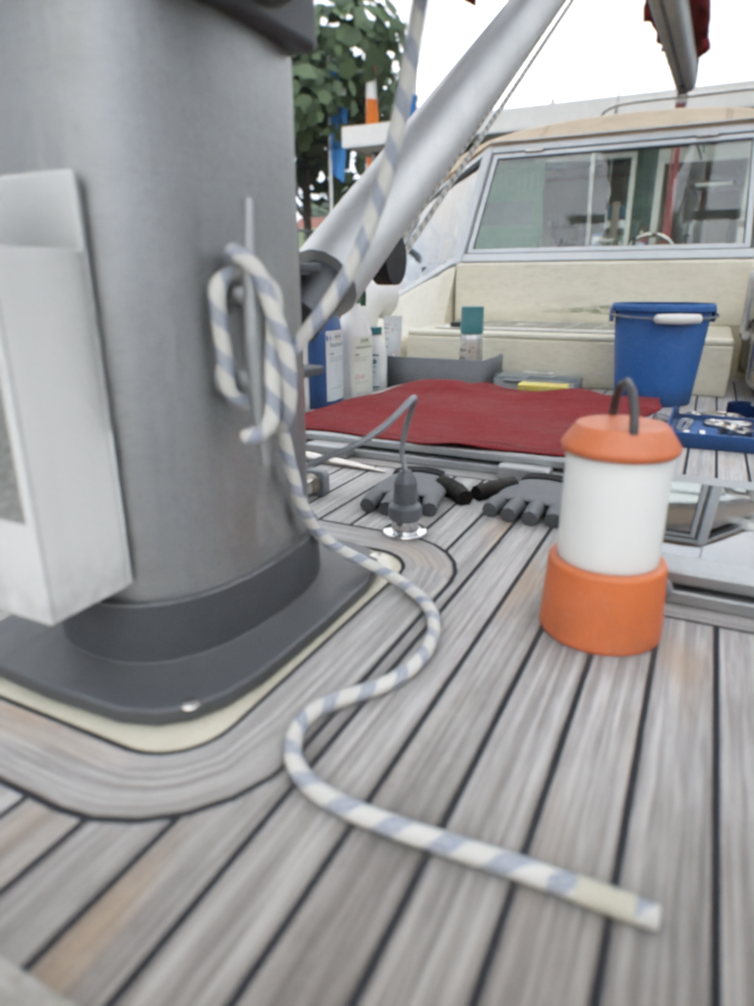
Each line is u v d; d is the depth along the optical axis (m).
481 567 0.606
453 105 0.800
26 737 0.380
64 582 0.370
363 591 0.550
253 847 0.306
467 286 2.162
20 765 0.358
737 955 0.257
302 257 0.619
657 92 8.008
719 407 1.374
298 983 0.247
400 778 0.348
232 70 0.387
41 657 0.442
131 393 0.387
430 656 0.455
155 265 0.373
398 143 0.390
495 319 2.152
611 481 0.431
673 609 0.528
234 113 0.393
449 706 0.408
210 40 0.369
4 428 0.334
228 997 0.242
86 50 0.332
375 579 0.584
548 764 0.358
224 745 0.374
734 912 0.274
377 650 0.470
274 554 0.498
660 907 0.267
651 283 1.921
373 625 0.504
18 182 0.357
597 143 2.085
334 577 0.561
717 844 0.307
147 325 0.379
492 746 0.372
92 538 0.383
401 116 0.385
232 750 0.370
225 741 0.377
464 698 0.415
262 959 0.255
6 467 0.343
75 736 0.381
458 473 0.903
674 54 3.251
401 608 0.530
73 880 0.289
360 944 0.261
